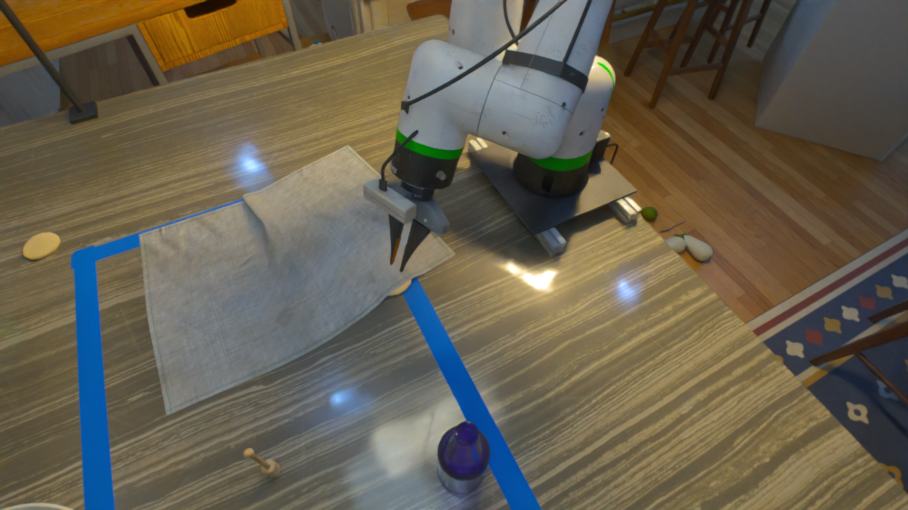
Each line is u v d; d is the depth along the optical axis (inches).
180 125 43.03
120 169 39.64
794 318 71.56
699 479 25.64
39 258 33.99
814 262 78.04
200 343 30.22
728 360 29.75
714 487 25.40
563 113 23.46
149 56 53.51
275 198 37.64
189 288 32.66
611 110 101.47
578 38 22.23
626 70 107.86
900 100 83.40
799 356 67.89
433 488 25.35
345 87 46.49
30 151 40.95
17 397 28.10
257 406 27.91
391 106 44.74
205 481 25.48
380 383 28.79
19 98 77.67
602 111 30.63
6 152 40.88
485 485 25.45
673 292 32.70
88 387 28.50
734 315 31.65
